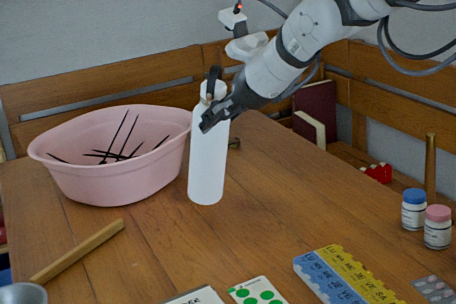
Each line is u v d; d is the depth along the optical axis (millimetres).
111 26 2172
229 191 1328
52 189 1454
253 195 1296
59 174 1318
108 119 1579
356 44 2030
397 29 1880
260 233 1143
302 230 1135
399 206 1177
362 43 2004
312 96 2168
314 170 1378
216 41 2316
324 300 919
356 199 1224
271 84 916
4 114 2110
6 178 1555
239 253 1086
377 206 1187
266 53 899
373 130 2146
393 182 1907
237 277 1017
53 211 1340
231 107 981
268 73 905
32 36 2068
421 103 1800
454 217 1666
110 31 2176
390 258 1015
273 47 884
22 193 1453
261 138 1605
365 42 2012
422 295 914
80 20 2120
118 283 1042
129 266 1089
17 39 2051
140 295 1001
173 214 1258
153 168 1306
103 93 2181
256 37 963
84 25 2131
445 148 1724
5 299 681
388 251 1036
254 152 1520
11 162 1660
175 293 995
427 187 1366
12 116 2070
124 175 1263
